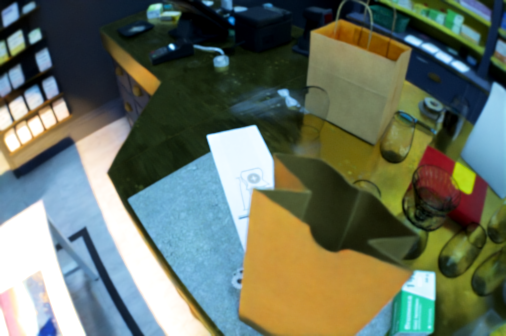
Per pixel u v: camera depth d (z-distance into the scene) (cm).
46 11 156.1
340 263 23.7
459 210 56.7
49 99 183.1
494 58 137.7
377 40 73.9
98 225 185.1
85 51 202.6
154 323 143.4
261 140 76.6
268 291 35.1
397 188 66.3
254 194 26.8
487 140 62.5
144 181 67.8
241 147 74.9
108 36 134.1
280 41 114.1
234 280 51.7
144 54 113.8
